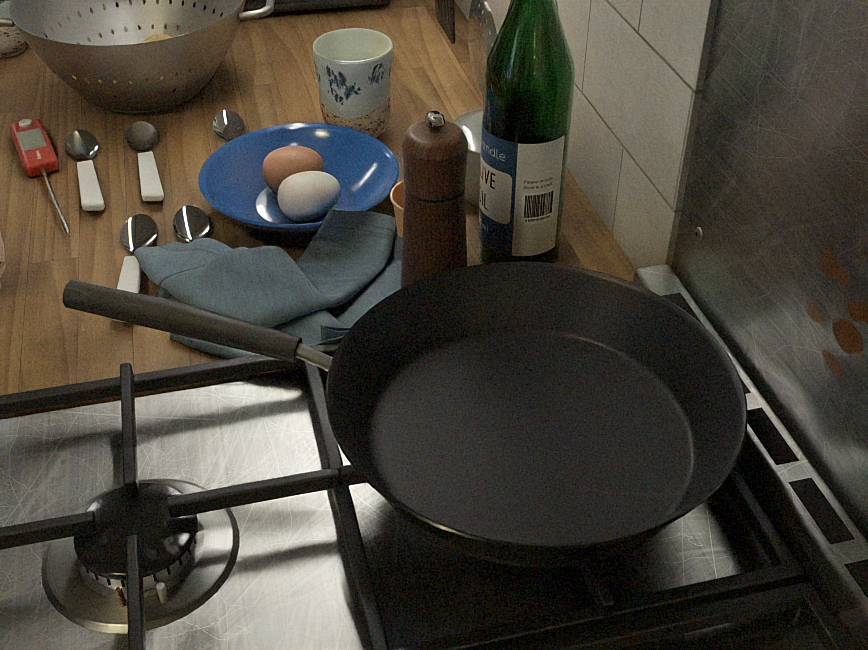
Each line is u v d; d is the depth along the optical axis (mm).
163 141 1073
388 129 1093
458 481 663
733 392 666
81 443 749
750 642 624
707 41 724
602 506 647
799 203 647
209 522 689
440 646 587
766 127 671
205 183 938
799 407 685
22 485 718
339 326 822
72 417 770
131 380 741
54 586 650
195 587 649
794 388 687
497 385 732
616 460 677
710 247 773
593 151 957
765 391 726
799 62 624
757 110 679
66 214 968
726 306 763
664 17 775
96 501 676
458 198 772
